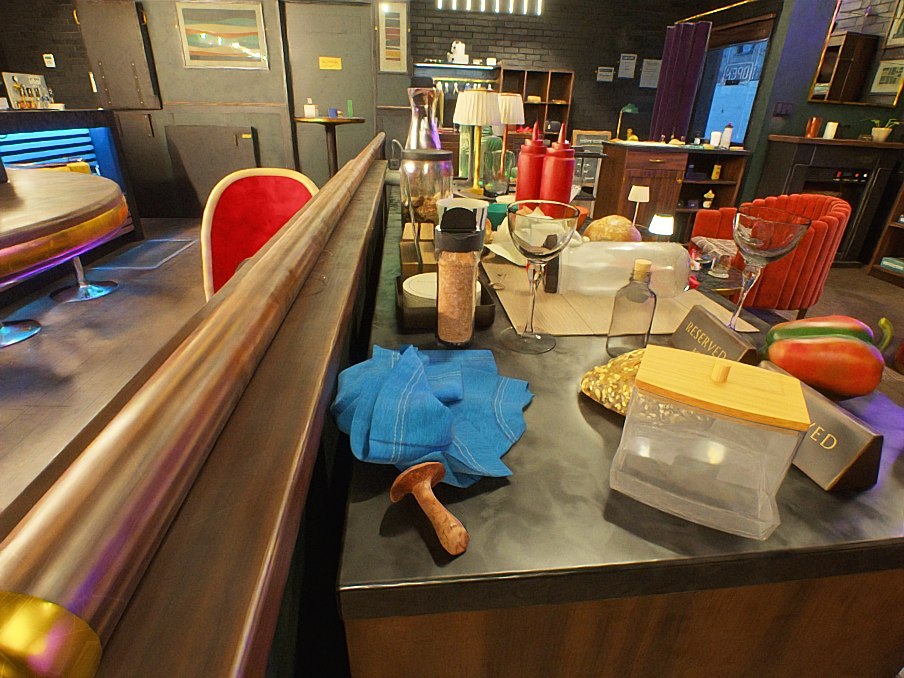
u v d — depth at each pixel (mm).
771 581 279
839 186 4057
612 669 327
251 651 159
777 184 3802
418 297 534
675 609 302
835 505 303
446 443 325
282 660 267
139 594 171
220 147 4658
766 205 2867
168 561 184
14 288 2807
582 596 265
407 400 332
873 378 376
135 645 155
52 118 3053
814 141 3550
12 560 138
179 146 4639
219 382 252
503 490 309
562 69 6511
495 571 254
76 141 3536
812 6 3436
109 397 1937
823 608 322
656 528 283
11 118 2716
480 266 749
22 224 309
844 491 315
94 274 3301
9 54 5749
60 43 5764
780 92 3694
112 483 171
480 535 275
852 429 310
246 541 195
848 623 336
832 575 284
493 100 1154
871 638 350
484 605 259
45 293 2952
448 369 424
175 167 4726
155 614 165
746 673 351
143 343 2380
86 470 174
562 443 355
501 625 289
